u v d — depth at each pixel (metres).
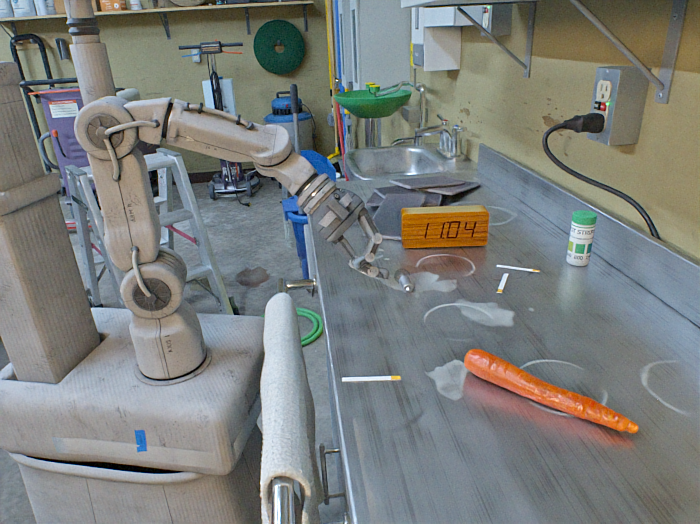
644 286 0.688
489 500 0.396
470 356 0.529
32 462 0.813
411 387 0.526
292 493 0.427
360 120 3.716
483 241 0.842
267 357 0.604
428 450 0.446
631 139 0.754
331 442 1.646
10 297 0.744
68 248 0.818
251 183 4.267
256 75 4.349
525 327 0.617
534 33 1.038
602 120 0.751
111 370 0.812
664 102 0.690
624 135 0.750
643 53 0.727
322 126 4.590
